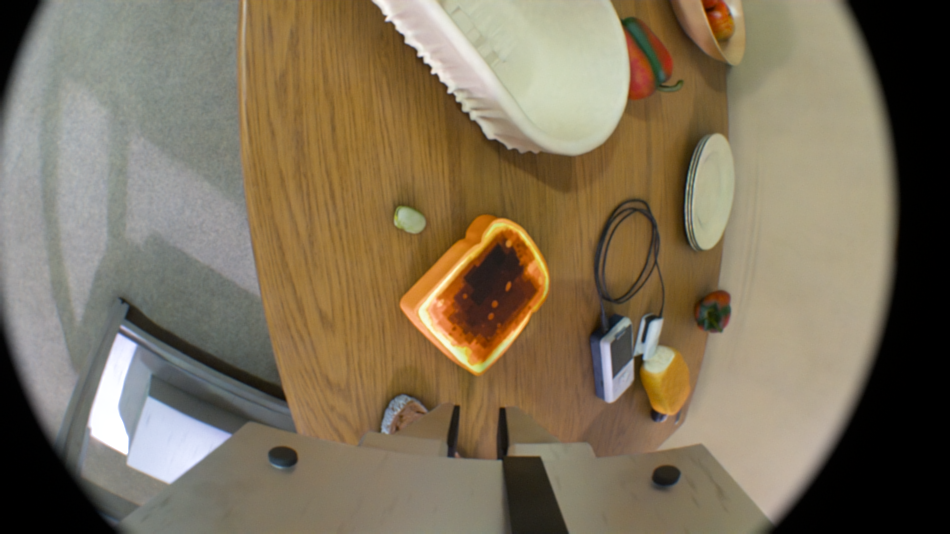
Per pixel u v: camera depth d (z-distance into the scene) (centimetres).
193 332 89.5
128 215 77.6
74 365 69.5
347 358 31.7
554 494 5.5
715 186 59.0
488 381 40.0
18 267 58.6
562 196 41.3
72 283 69.5
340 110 28.7
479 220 35.6
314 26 26.6
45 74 57.6
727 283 72.8
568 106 34.2
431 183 33.4
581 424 51.2
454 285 33.4
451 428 11.1
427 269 34.4
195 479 5.1
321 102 27.9
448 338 33.9
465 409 39.1
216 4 80.7
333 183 29.3
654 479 5.8
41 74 56.8
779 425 57.7
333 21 27.2
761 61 57.8
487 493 6.2
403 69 30.7
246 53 24.5
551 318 43.3
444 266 33.9
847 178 45.2
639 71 37.1
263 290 27.8
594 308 47.2
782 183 59.0
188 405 71.6
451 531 5.0
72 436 30.1
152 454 62.8
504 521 5.3
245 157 25.9
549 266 41.8
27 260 60.5
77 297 70.5
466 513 5.5
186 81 80.9
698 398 79.5
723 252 73.4
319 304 30.0
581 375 48.4
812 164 52.2
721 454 71.3
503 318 36.8
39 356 62.3
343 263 30.5
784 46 52.1
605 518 5.0
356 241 30.8
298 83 26.8
